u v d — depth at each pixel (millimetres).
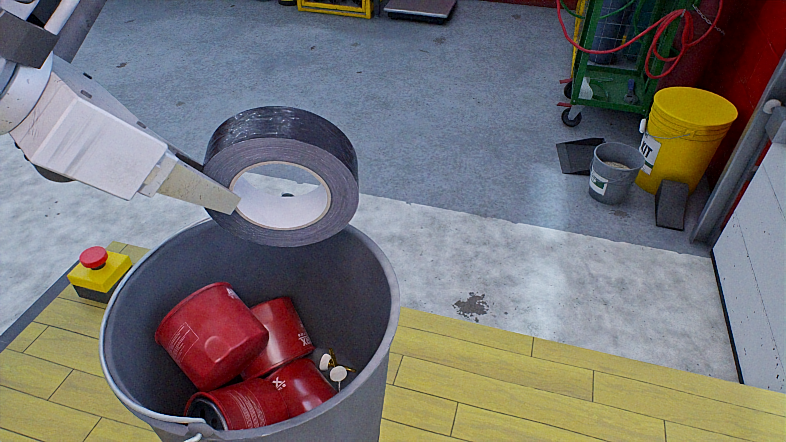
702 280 1890
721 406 748
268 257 690
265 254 686
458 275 1901
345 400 482
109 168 306
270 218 471
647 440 710
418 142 2550
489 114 2753
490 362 800
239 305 600
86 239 2030
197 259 641
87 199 2211
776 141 1581
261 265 696
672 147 2091
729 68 2335
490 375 783
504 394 760
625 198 2237
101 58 3228
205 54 3280
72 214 2139
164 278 610
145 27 3596
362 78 3050
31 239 2028
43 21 291
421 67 3161
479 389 766
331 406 455
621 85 2681
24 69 281
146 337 592
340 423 502
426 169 2385
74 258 1953
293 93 2910
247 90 2933
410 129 2638
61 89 284
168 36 3484
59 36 282
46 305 881
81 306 876
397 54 3296
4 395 754
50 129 276
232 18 3727
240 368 605
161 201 2204
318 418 468
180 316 568
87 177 300
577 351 816
